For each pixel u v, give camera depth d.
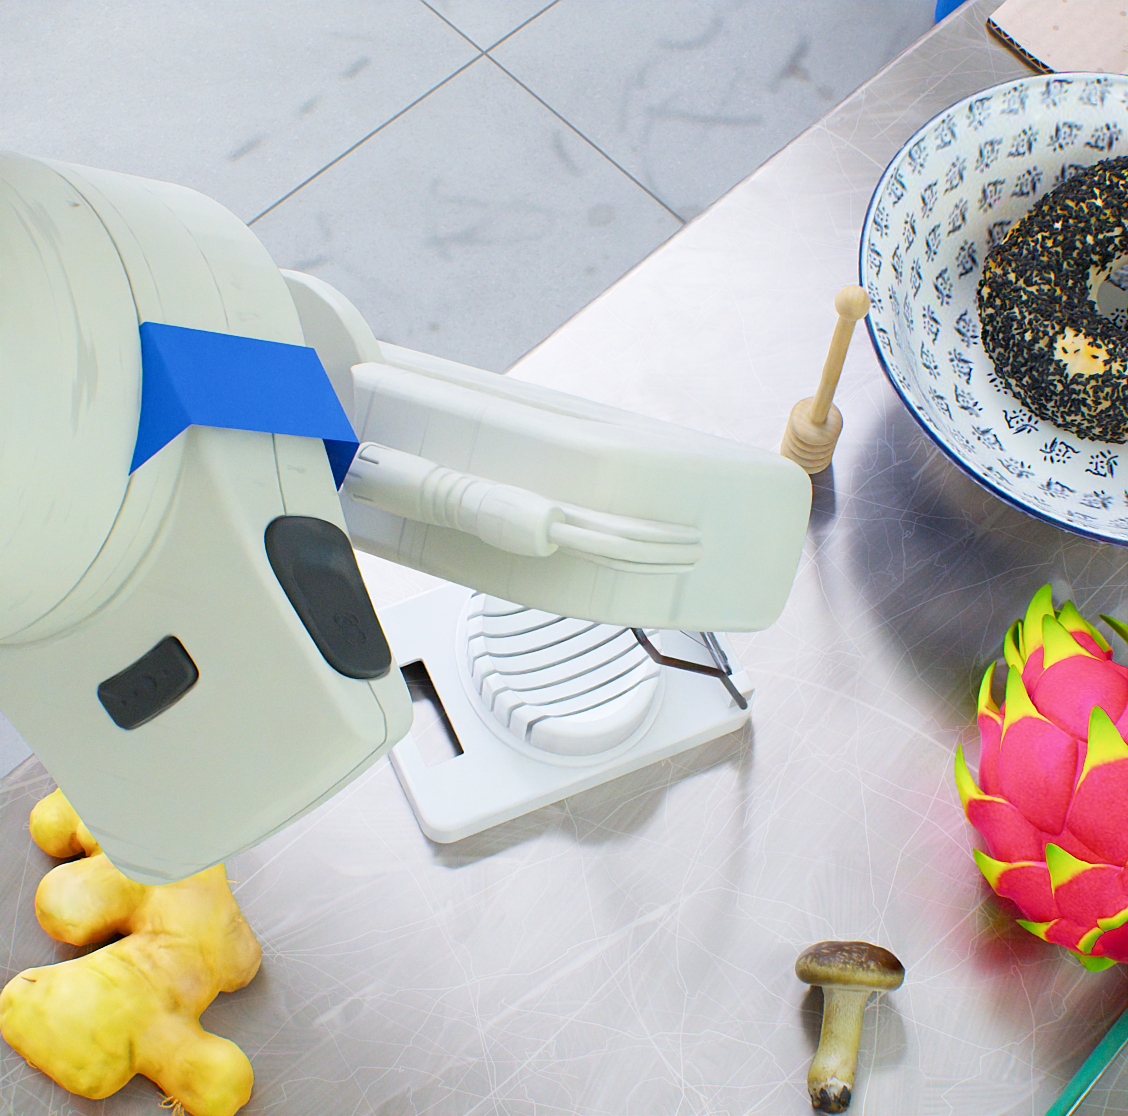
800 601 0.865
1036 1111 0.784
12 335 0.362
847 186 0.952
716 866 0.815
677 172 1.990
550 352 0.904
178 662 0.401
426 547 0.442
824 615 0.863
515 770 0.810
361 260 1.924
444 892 0.803
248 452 0.399
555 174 1.979
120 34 2.012
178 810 0.411
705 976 0.797
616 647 0.821
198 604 0.398
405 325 1.899
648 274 0.924
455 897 0.803
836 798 0.830
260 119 1.981
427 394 0.443
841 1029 0.774
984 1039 0.794
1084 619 0.871
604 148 1.995
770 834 0.822
